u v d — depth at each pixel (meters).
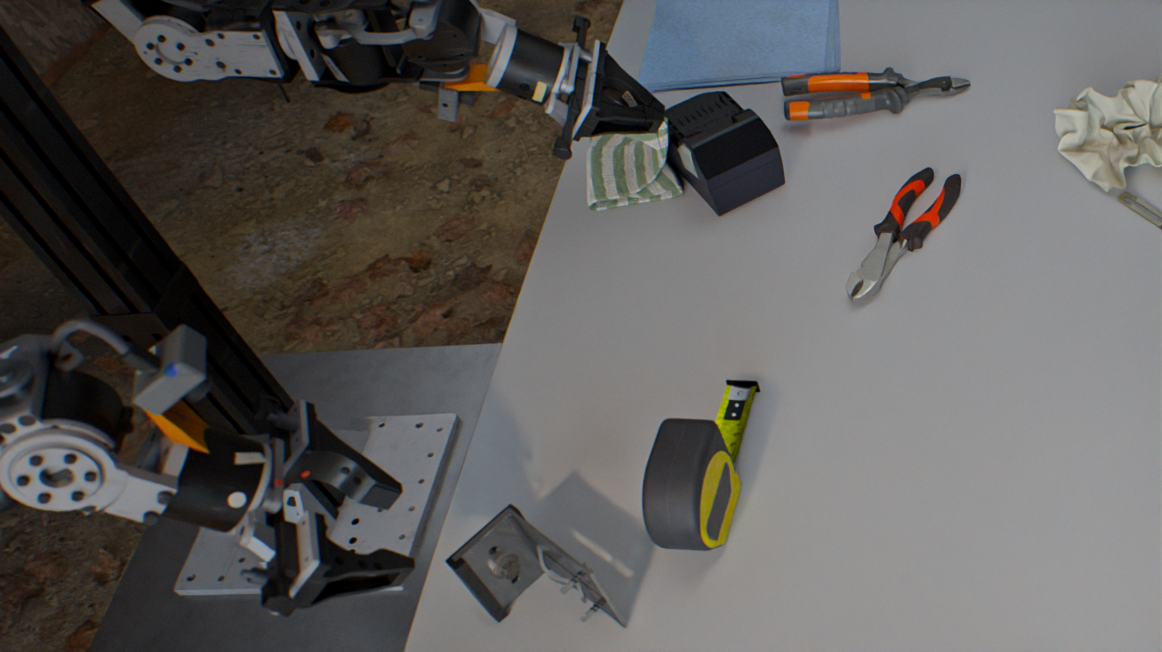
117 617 1.117
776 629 0.812
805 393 0.945
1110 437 0.913
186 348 0.577
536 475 0.897
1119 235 1.056
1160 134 1.127
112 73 2.543
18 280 2.117
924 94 1.192
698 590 0.832
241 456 0.627
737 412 0.921
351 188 2.256
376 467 0.736
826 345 0.978
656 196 1.095
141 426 1.875
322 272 2.107
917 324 0.991
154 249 0.937
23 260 2.153
